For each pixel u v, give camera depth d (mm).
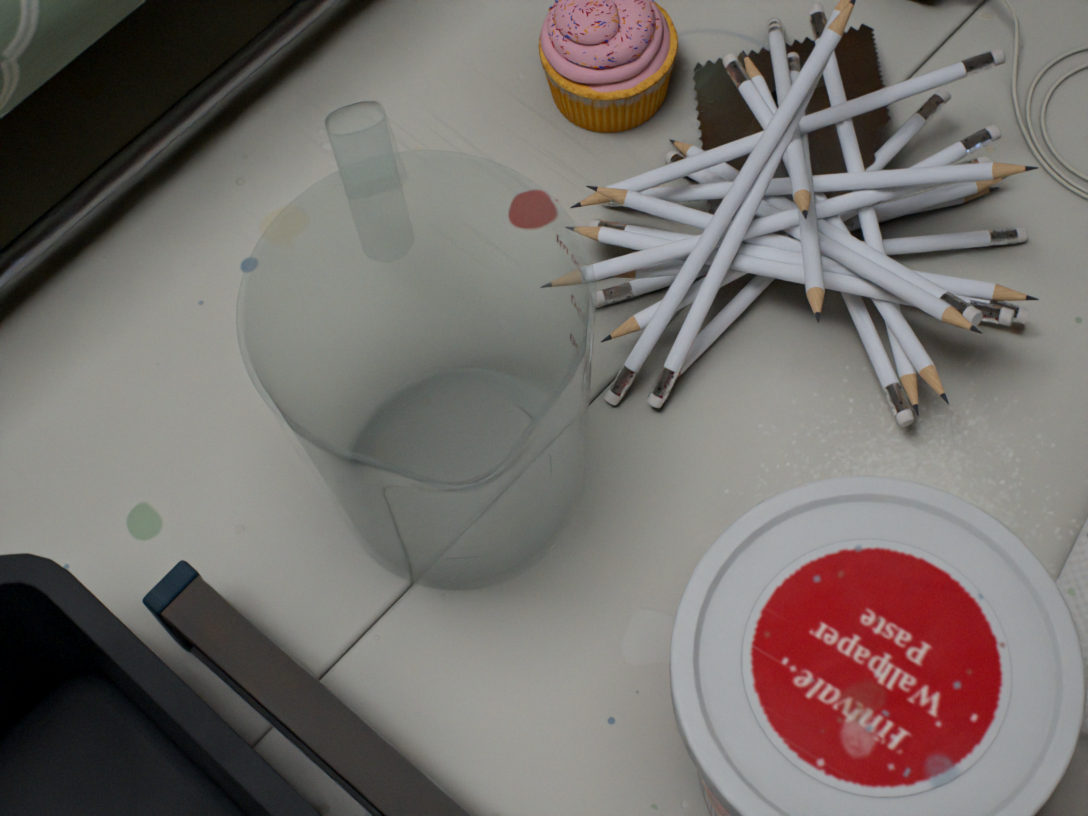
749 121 724
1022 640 496
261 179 734
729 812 488
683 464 662
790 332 686
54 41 617
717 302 694
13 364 698
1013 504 647
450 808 557
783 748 485
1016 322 683
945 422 664
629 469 662
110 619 547
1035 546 639
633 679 624
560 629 634
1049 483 651
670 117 737
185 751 601
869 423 666
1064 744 479
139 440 679
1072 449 656
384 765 565
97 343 701
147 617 645
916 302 612
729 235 649
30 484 673
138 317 705
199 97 712
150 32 774
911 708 488
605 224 688
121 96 758
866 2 760
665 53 711
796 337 685
